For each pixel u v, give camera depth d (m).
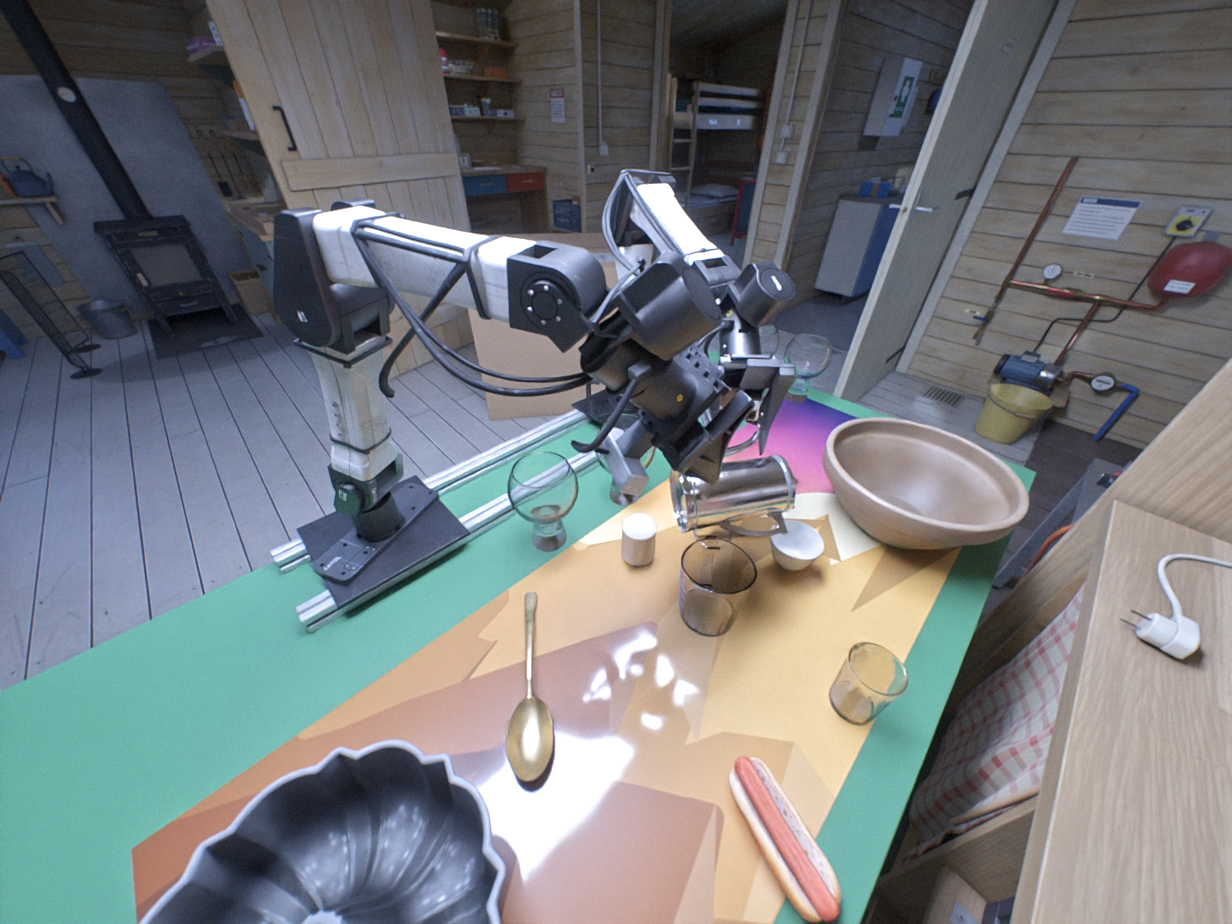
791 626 0.608
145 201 3.124
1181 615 0.567
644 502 0.802
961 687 1.125
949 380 2.713
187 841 0.418
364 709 0.514
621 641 0.587
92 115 2.649
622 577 0.669
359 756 0.392
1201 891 0.376
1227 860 0.392
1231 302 1.853
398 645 0.578
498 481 0.843
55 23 2.605
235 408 2.396
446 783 0.410
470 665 0.557
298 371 2.754
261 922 0.368
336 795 0.404
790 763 0.478
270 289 2.850
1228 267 1.742
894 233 1.811
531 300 0.344
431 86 2.322
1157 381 2.096
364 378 0.486
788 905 0.391
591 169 3.232
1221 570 0.653
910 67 3.138
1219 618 0.588
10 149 2.671
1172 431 0.705
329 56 1.909
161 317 3.063
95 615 1.399
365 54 2.021
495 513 0.735
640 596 0.643
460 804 0.395
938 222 2.104
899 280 2.075
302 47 1.823
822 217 3.529
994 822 0.588
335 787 0.401
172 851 0.412
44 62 2.446
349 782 0.412
